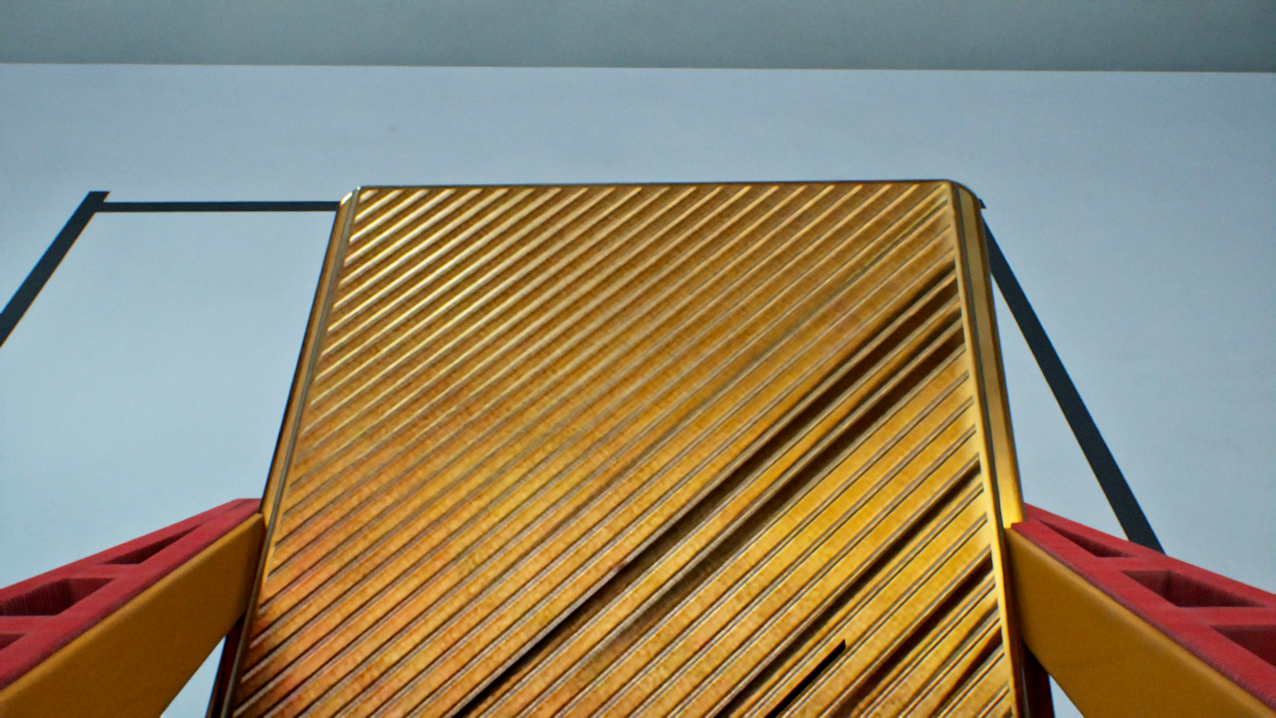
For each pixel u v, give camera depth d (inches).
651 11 40.11
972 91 36.88
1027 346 25.75
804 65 41.50
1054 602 3.49
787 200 4.72
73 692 2.79
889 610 3.72
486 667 3.73
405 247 4.76
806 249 4.57
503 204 4.85
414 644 3.80
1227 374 25.01
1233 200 31.29
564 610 3.81
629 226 4.72
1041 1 39.99
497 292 4.58
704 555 3.88
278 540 4.05
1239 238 29.67
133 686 3.13
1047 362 25.26
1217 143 34.08
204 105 35.32
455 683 3.71
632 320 4.45
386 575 3.94
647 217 4.74
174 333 25.74
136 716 3.15
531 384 4.33
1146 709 2.88
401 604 3.87
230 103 35.46
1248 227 30.13
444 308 4.56
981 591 3.73
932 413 4.11
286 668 3.78
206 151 32.86
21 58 41.07
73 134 33.62
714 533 3.93
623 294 4.53
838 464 4.03
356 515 4.08
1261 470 22.53
